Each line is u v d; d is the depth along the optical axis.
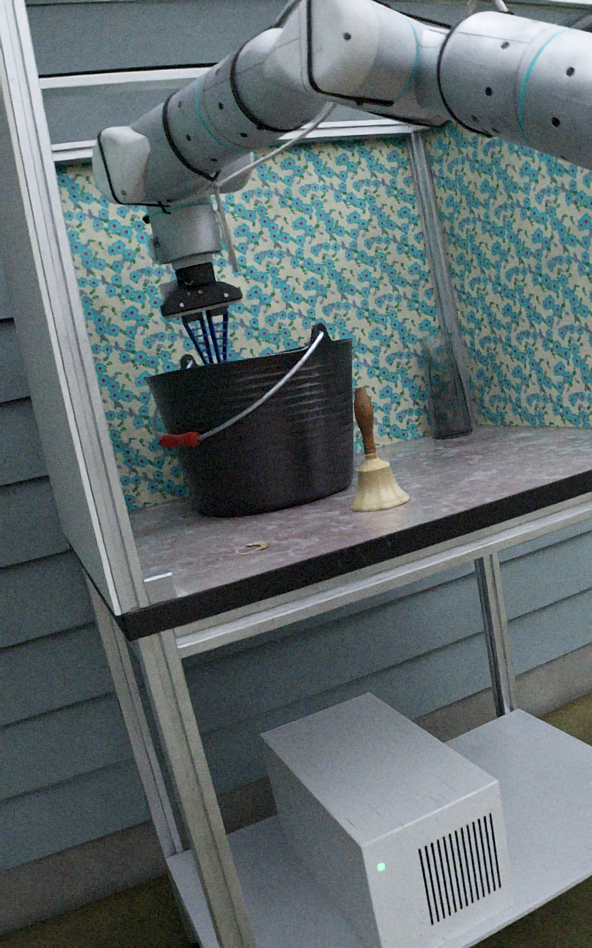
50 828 1.531
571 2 0.926
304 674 1.735
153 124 0.855
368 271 1.493
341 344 1.107
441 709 1.893
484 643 1.932
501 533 0.947
